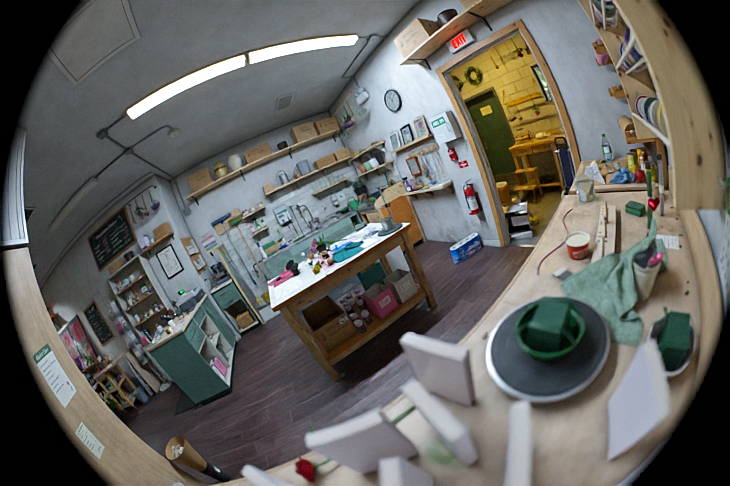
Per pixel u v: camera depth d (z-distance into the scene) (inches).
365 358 70.09
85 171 37.55
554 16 28.83
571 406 8.04
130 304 77.07
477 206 95.06
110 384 46.47
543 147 106.65
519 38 91.03
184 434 43.21
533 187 115.49
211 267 119.00
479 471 7.61
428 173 113.58
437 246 130.17
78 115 18.27
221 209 134.64
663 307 6.58
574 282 17.79
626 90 14.43
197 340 69.40
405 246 75.56
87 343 51.78
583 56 30.26
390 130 122.12
